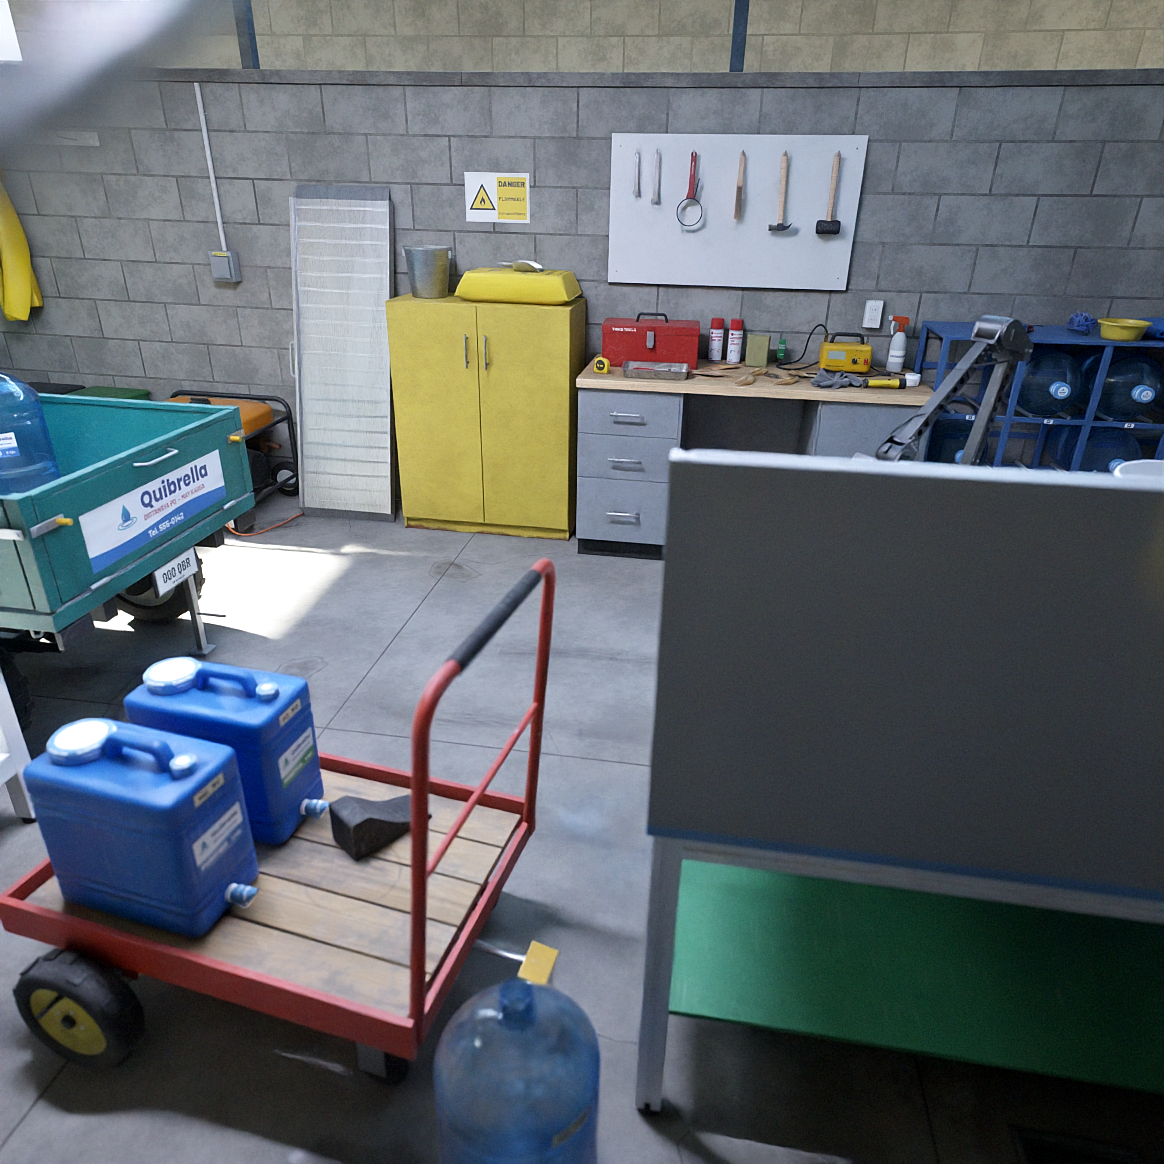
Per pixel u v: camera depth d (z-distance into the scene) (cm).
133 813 147.5
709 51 480.5
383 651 310.9
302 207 398.0
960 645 105.2
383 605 344.8
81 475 222.3
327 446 423.2
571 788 241.8
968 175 353.5
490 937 193.4
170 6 10.5
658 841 128.6
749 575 105.6
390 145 385.0
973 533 98.8
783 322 389.8
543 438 388.9
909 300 377.4
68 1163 148.8
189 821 150.2
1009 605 102.0
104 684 287.1
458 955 157.6
